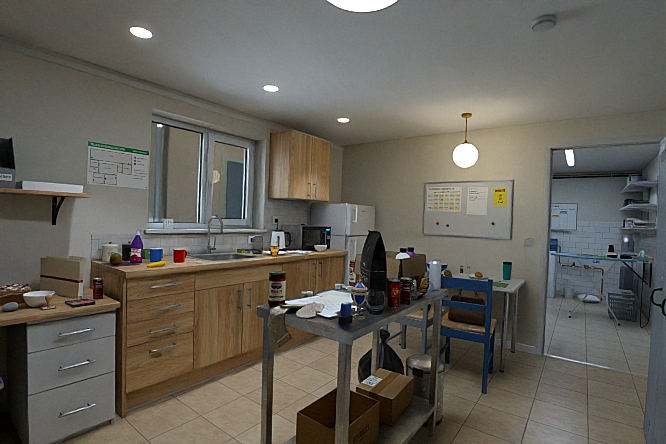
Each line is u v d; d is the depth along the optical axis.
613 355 3.251
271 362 1.433
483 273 3.573
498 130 3.500
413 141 4.077
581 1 1.465
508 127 3.442
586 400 2.382
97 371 1.849
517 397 2.421
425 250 3.967
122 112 2.458
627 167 5.376
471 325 2.649
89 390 1.817
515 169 3.400
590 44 1.815
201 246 3.017
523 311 3.335
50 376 1.673
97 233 2.357
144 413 2.057
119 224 2.473
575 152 4.494
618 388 2.565
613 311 4.596
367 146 4.469
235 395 2.333
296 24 1.770
